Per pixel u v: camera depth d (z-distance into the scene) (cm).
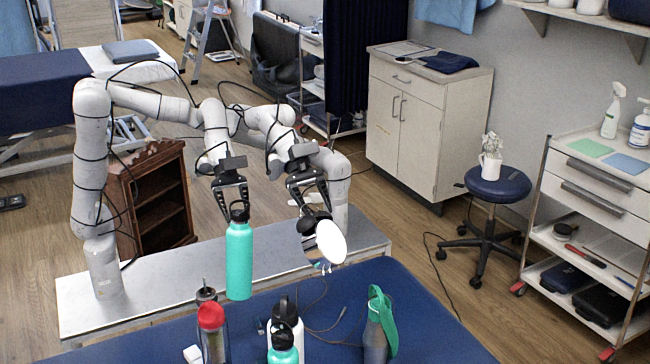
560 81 277.2
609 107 239.2
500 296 276.7
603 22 224.4
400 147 346.2
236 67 604.9
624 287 228.0
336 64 349.7
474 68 308.0
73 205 161.6
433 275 291.2
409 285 180.0
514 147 314.5
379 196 362.6
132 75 376.7
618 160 223.0
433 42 352.5
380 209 348.5
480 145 331.0
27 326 258.5
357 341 158.2
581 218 273.7
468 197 358.0
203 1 607.7
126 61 382.1
